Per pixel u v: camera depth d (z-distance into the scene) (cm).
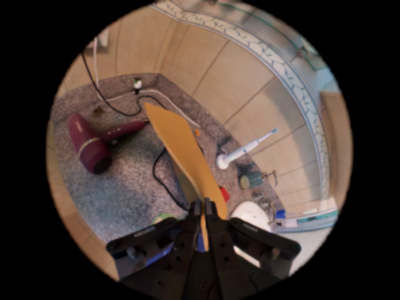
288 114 19.5
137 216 14.4
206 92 31.5
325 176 15.5
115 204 12.8
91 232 24.4
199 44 19.1
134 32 8.8
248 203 33.1
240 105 28.1
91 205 8.9
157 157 24.3
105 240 6.8
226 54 18.6
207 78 27.5
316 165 18.3
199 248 13.9
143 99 31.2
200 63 24.5
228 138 37.0
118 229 10.2
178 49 22.9
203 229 9.0
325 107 8.7
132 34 9.1
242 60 17.7
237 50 16.1
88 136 9.7
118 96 24.6
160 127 13.1
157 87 39.1
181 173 25.5
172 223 5.4
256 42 11.3
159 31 13.7
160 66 31.4
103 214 9.9
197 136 37.3
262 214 34.7
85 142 8.8
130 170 18.5
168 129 15.2
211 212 7.1
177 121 21.1
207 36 15.9
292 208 36.6
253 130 30.6
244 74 20.6
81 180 9.3
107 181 13.9
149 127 27.2
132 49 14.4
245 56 16.4
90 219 7.1
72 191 6.5
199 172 14.5
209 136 41.6
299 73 10.0
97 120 16.8
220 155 36.7
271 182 38.1
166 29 14.2
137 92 29.4
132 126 20.7
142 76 27.8
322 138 13.4
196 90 32.9
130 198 15.6
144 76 28.6
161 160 24.6
